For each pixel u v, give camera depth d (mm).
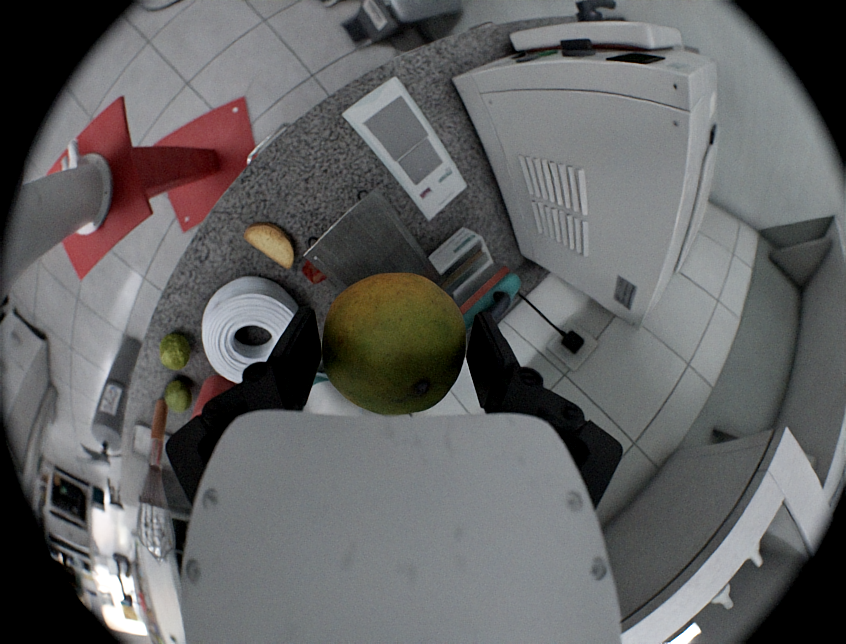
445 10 402
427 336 107
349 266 320
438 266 427
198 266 248
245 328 343
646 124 123
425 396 118
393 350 102
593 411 402
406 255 357
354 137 273
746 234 299
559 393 451
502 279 381
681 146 108
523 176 349
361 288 112
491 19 441
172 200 592
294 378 89
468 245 418
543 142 256
